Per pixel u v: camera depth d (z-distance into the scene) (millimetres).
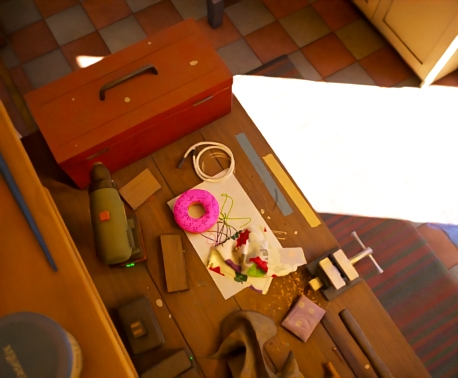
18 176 428
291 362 908
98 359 371
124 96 969
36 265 399
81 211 1045
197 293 979
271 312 966
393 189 1918
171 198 1056
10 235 408
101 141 931
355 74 2120
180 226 1008
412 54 2004
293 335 949
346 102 2067
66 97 968
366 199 1895
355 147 1980
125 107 960
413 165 1957
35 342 319
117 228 802
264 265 963
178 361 873
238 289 981
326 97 2076
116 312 965
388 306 1742
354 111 2051
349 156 1964
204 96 995
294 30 2209
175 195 1059
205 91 979
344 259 931
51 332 320
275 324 957
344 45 2181
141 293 979
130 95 970
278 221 1036
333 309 968
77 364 347
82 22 2225
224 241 1006
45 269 397
